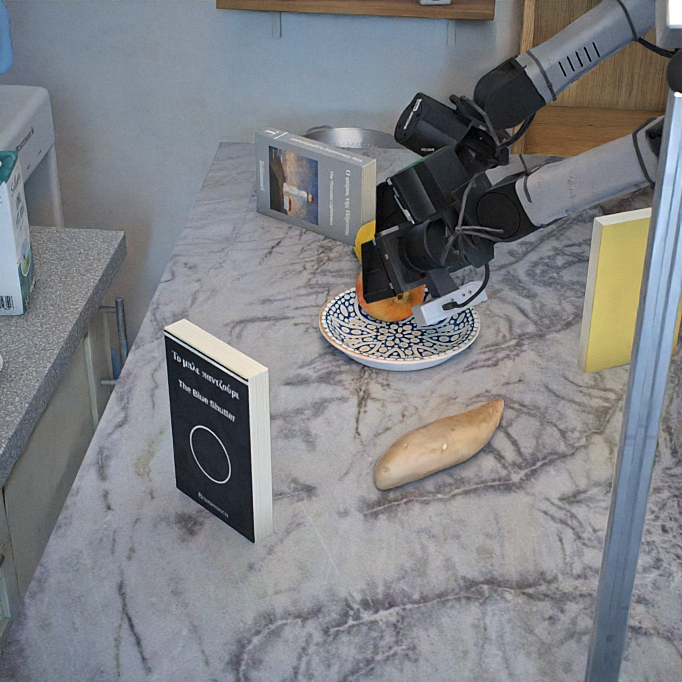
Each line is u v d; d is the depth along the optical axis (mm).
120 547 1366
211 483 1386
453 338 1695
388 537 1381
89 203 2926
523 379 1630
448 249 1515
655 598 1307
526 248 1916
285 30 2666
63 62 2756
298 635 1261
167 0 2660
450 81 2683
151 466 1480
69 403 1889
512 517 1409
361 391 1607
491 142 1684
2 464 1493
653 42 2574
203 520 1402
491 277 1844
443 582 1324
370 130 2614
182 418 1379
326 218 1925
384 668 1226
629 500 849
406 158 2174
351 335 1703
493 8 2419
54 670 1222
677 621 1280
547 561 1351
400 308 1684
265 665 1229
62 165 2883
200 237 1938
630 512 854
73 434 1919
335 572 1336
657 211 736
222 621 1276
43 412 1777
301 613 1286
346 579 1327
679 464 1489
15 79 2788
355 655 1240
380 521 1403
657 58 2590
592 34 1629
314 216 1938
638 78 2616
